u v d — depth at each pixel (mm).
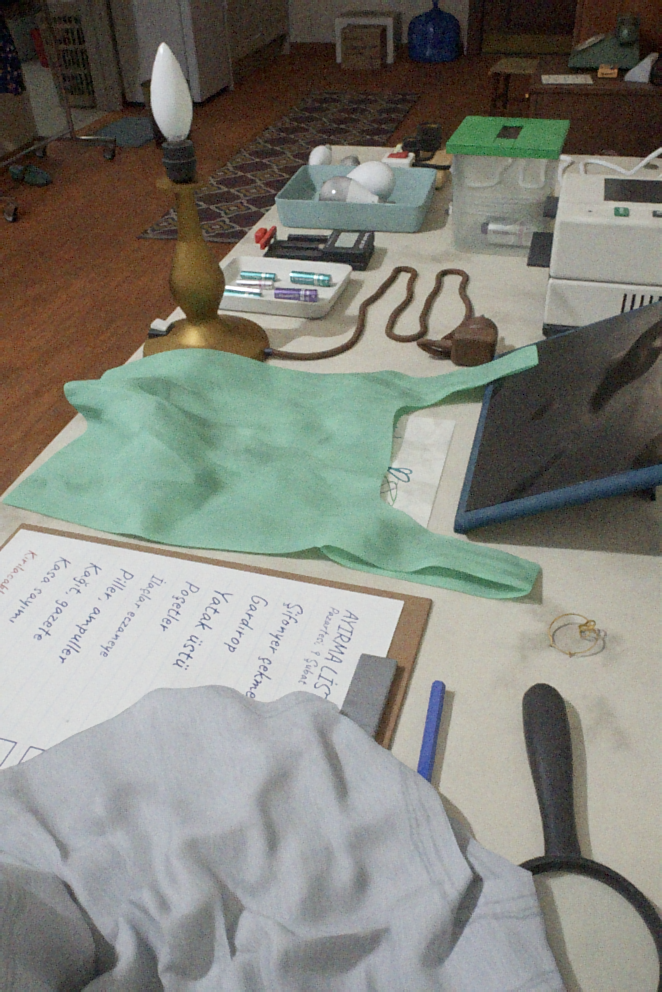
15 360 2493
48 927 352
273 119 4678
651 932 384
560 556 603
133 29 4749
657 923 382
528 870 405
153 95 710
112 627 557
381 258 1057
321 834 415
